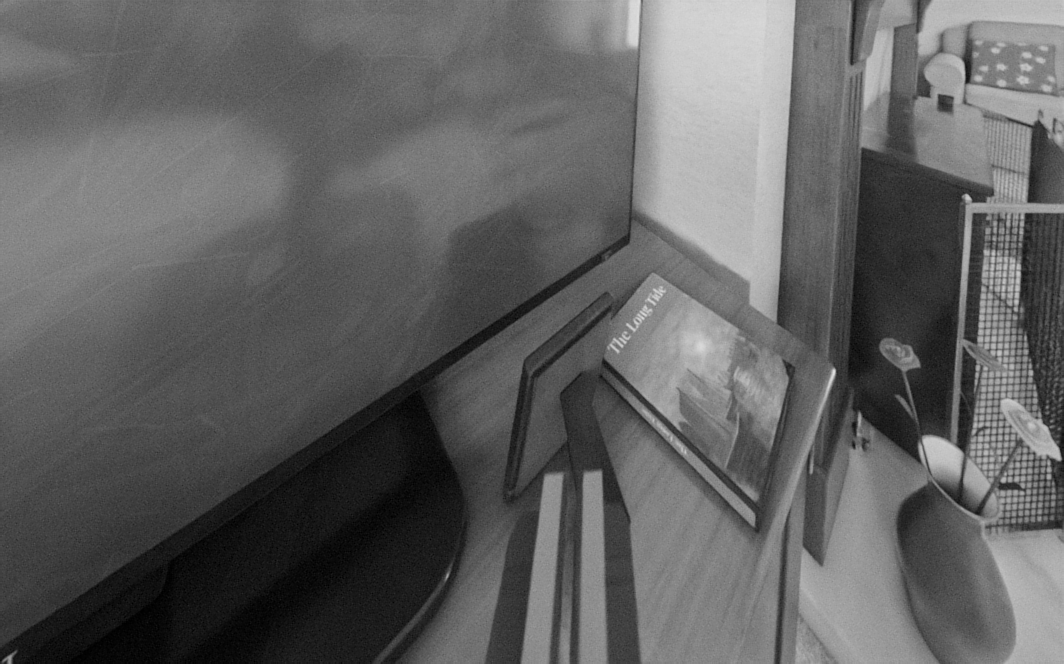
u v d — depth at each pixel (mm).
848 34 542
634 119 457
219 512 208
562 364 268
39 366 163
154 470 189
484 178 314
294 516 245
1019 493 577
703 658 207
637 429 314
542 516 81
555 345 265
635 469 288
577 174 392
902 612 505
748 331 413
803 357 386
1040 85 2179
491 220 321
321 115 232
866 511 605
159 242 187
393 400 271
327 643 198
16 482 161
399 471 270
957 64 2343
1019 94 2204
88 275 172
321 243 235
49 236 164
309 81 227
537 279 360
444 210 291
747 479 275
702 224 587
